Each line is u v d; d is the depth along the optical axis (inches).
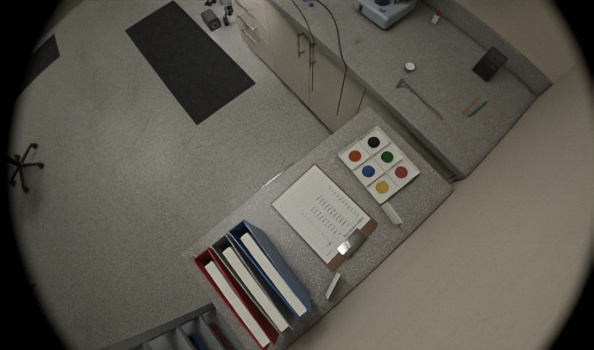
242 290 24.15
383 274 28.85
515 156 26.18
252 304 23.87
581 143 14.82
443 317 12.71
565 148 16.72
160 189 74.22
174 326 28.07
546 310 7.56
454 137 39.73
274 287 22.69
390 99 41.85
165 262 67.84
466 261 16.09
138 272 66.90
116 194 73.74
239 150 77.92
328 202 36.47
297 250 34.62
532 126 29.95
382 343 15.20
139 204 72.81
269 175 75.43
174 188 74.30
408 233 35.24
